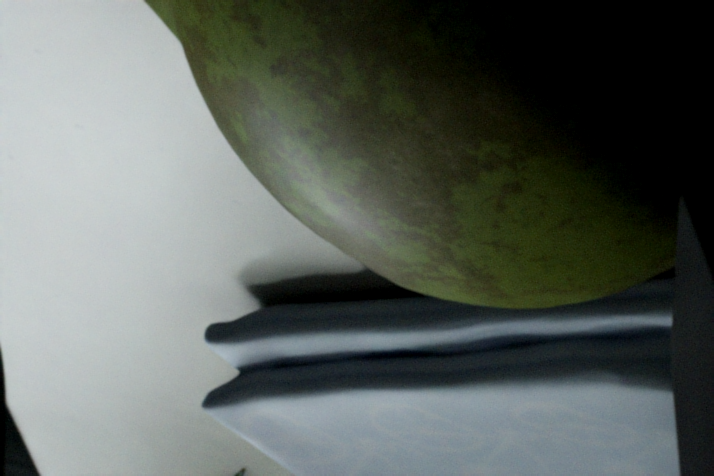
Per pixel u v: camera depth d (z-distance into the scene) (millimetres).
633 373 242
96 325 337
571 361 252
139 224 291
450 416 273
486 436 279
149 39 238
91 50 246
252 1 128
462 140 127
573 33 121
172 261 300
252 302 304
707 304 89
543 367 255
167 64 242
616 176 128
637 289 245
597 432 264
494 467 293
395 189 132
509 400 260
